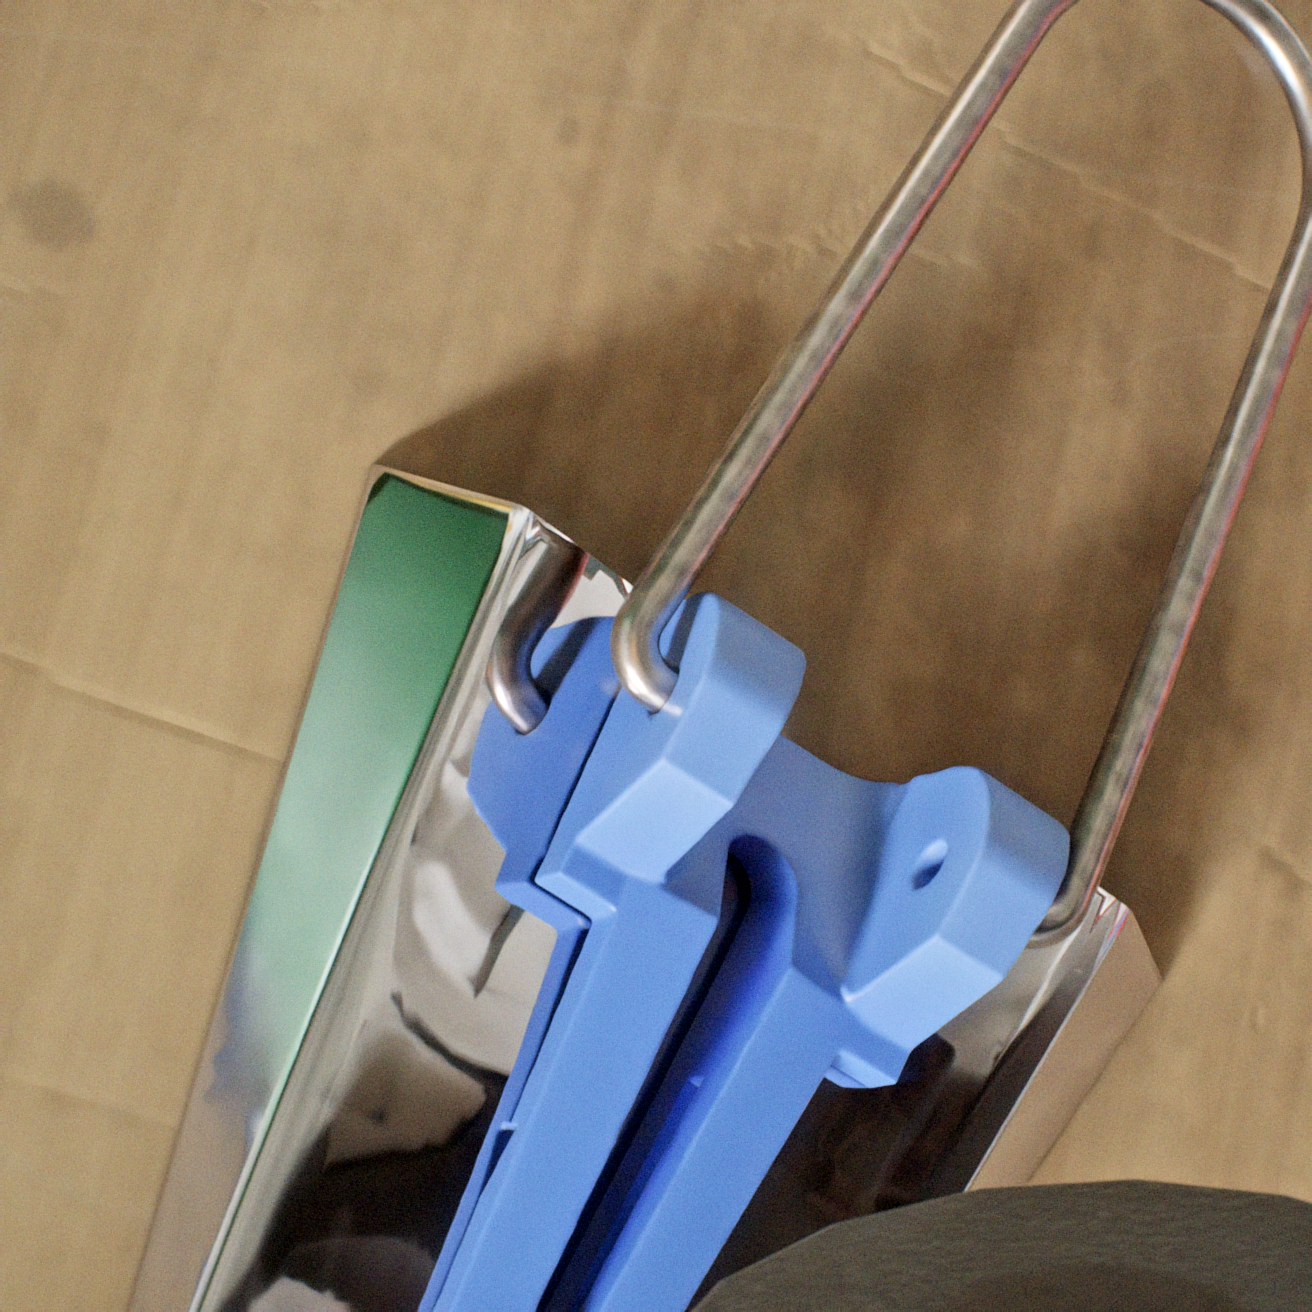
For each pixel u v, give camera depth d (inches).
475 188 5.91
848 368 6.16
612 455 5.93
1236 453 5.86
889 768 6.05
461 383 5.83
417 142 5.88
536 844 5.56
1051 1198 3.32
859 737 6.04
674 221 6.07
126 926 5.42
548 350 5.91
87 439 5.53
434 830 5.47
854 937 5.66
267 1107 5.32
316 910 5.43
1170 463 6.43
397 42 5.90
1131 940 6.01
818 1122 5.66
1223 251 6.57
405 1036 5.40
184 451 5.60
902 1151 5.72
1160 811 6.28
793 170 6.19
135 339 5.60
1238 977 6.29
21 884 5.36
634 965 5.45
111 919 5.41
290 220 5.75
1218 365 6.51
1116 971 6.00
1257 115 6.67
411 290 5.82
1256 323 6.57
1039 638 6.23
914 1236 3.26
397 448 5.76
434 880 5.46
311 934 5.42
